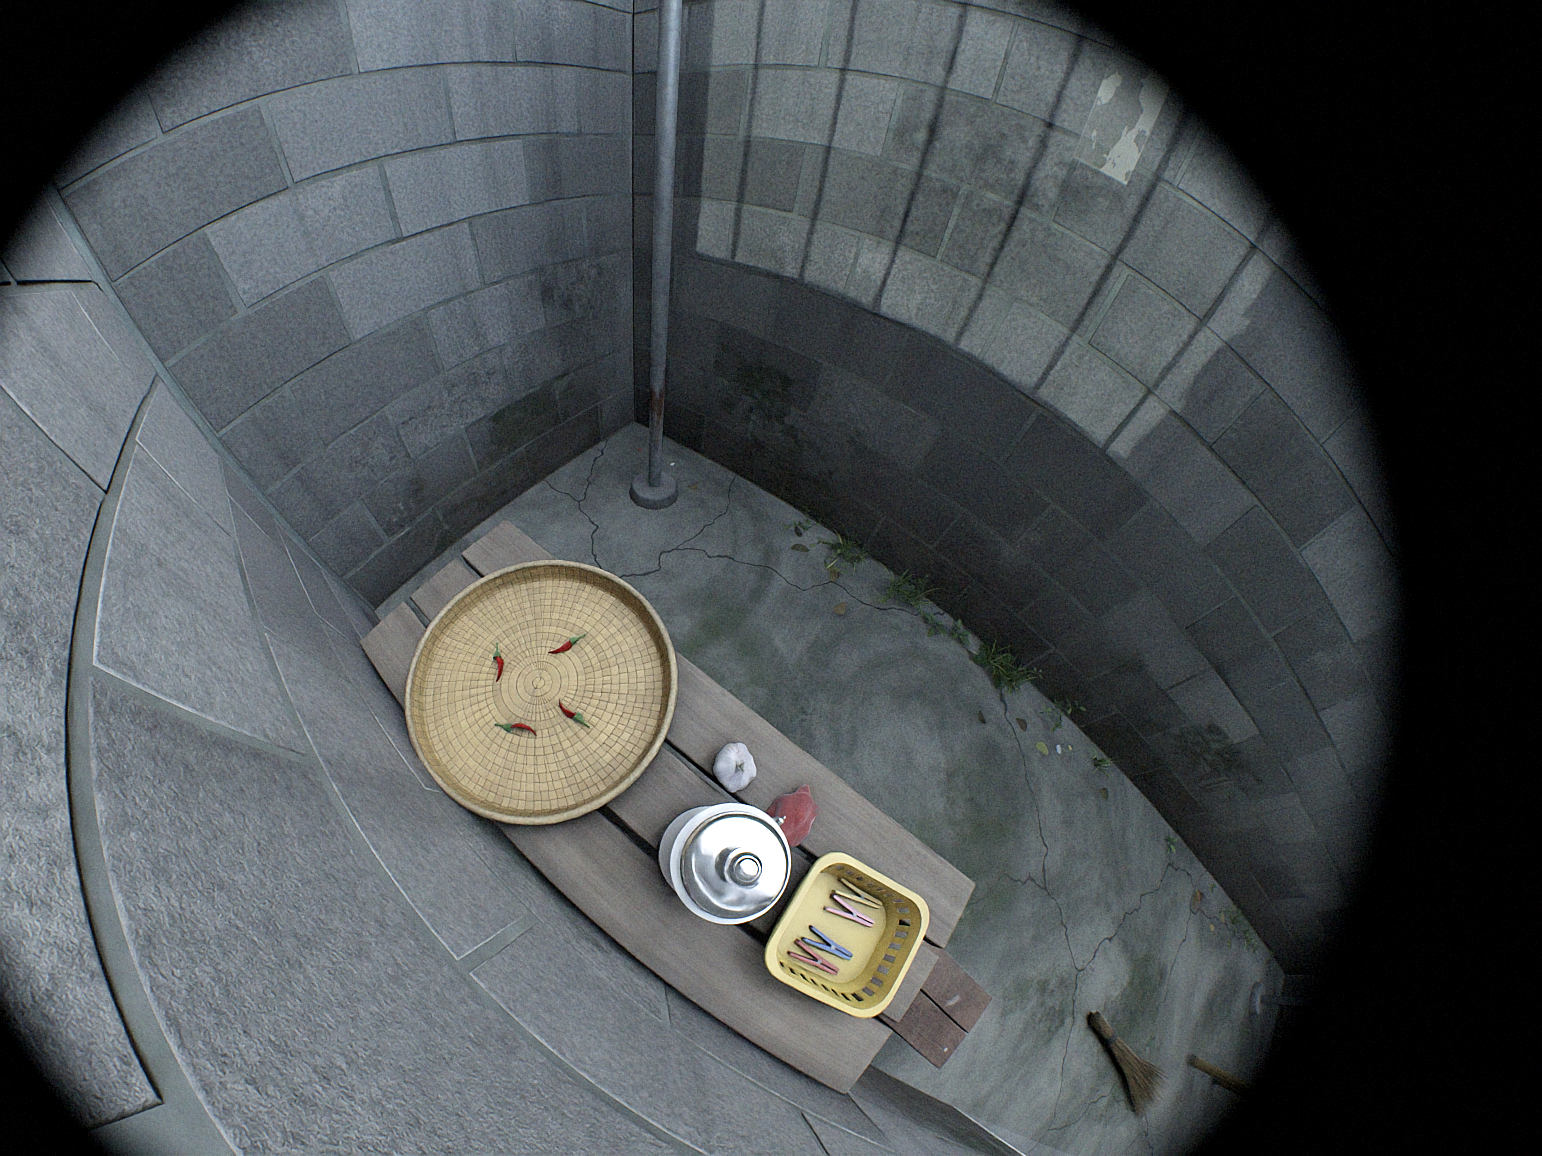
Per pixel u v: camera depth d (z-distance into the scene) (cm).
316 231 38.7
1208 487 34.9
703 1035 30.7
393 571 110.2
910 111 30.4
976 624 108.9
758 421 119.0
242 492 47.5
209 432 44.1
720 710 53.7
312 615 47.1
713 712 53.5
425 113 33.4
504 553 66.0
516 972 21.4
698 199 71.8
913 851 43.8
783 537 128.3
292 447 64.1
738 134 52.1
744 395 114.9
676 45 26.7
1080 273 33.6
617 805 47.5
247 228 28.9
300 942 10.0
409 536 107.9
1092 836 77.1
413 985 13.3
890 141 37.8
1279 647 29.1
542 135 51.2
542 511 131.8
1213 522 36.8
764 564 122.5
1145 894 63.4
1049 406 56.0
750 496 137.3
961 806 86.3
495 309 81.2
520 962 23.1
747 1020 34.5
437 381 83.8
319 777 21.9
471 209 56.7
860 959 37.1
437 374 82.4
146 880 5.7
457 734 50.6
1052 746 92.7
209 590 22.0
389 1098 6.8
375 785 28.8
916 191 43.4
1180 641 54.2
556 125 50.5
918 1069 53.1
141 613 12.4
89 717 6.6
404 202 46.1
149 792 7.9
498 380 97.8
